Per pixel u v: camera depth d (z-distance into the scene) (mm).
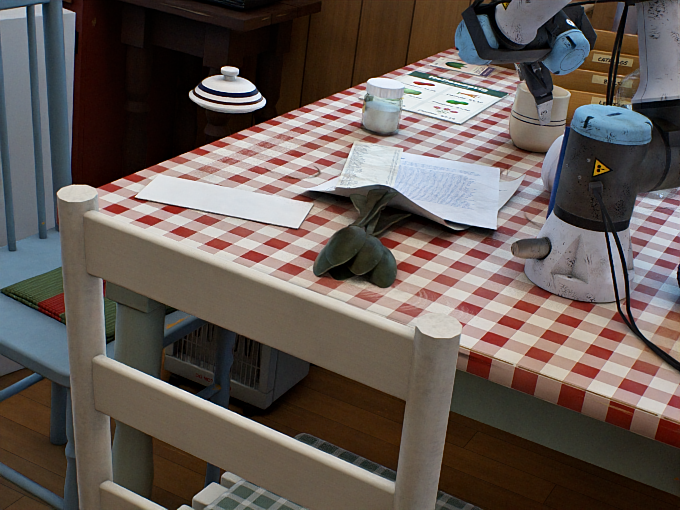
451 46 2752
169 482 2161
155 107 3108
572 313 1291
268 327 896
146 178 1509
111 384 1026
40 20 2183
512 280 1354
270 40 2829
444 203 1555
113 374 1018
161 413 1006
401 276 1325
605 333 1255
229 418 964
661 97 1340
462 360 1191
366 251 1309
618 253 1318
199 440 994
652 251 1495
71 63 2273
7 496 2063
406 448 864
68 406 1641
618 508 2266
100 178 2982
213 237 1360
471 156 1764
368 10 2826
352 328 851
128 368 1015
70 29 2242
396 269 1322
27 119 2242
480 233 1478
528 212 1570
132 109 2824
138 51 2763
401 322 1218
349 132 1798
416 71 2185
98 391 1040
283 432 2365
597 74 1993
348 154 1700
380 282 1293
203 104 1350
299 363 2480
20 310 1764
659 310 1328
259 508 1320
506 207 1578
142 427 1028
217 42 2641
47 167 2321
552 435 1261
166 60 3089
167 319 1796
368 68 2875
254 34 2760
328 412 2458
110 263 962
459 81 2171
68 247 971
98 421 1063
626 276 1236
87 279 986
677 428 1101
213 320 925
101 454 1083
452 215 1519
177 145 3070
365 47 2861
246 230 1392
